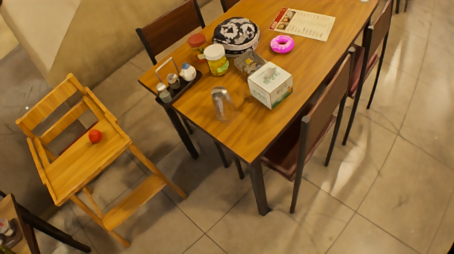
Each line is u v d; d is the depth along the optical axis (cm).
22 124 117.4
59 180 99.7
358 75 122.5
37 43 129.7
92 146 107.2
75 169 101.4
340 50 103.4
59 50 225.8
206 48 112.0
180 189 156.2
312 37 113.5
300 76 101.3
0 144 130.3
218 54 107.2
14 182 144.3
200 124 101.0
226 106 94.0
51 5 126.2
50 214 172.9
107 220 129.0
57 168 104.5
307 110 120.1
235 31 116.2
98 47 250.4
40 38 129.8
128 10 253.8
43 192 162.2
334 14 120.4
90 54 247.9
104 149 104.2
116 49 263.9
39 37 129.2
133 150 127.6
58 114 150.2
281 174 106.4
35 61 132.9
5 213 96.8
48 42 133.8
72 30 226.2
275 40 114.5
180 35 151.0
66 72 239.0
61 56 229.4
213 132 96.8
